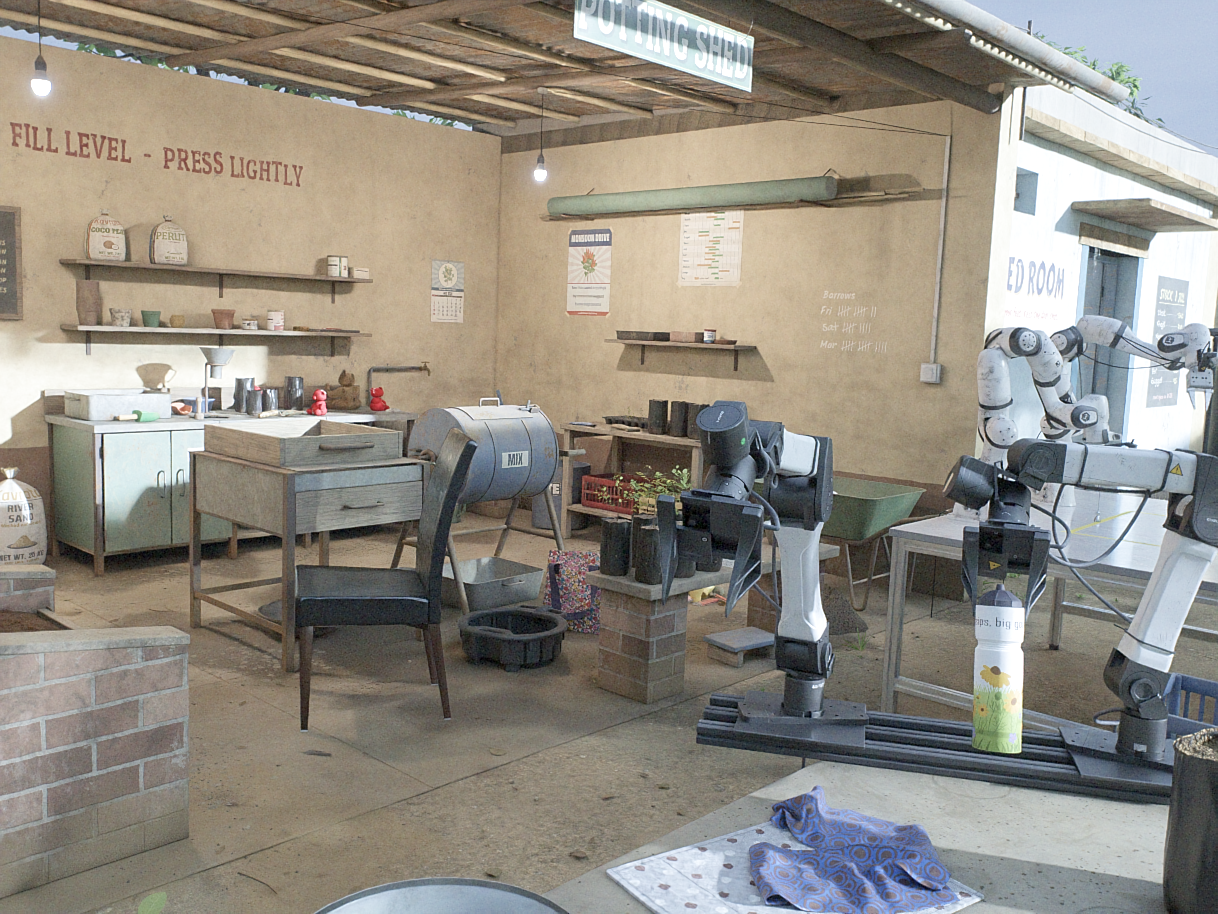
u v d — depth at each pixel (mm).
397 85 6947
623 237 7391
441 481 3871
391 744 3592
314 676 4241
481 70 6070
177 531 5939
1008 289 6237
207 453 4677
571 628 5011
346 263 7115
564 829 3042
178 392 6545
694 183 6945
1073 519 4095
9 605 3379
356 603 3659
